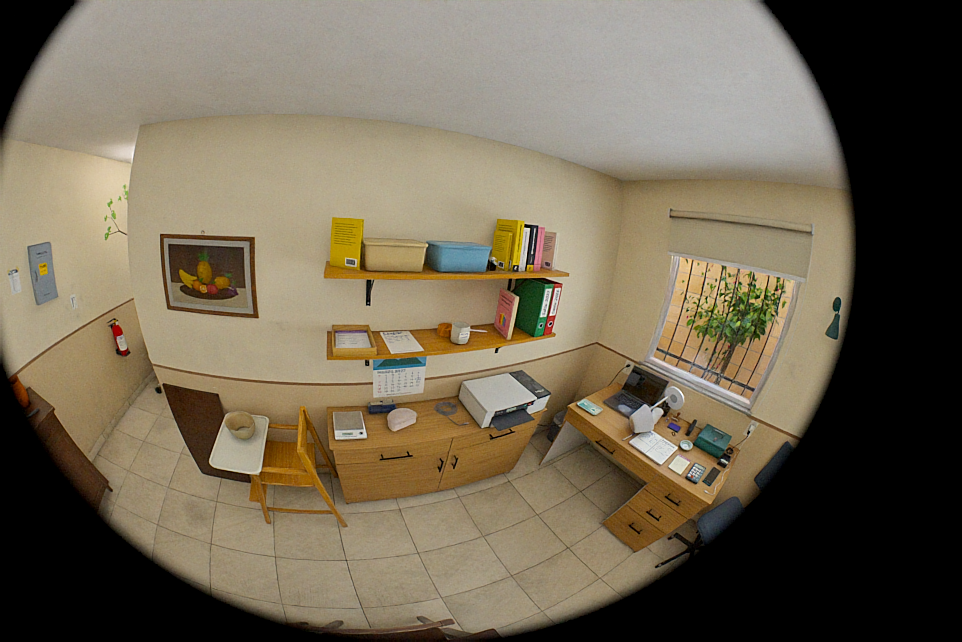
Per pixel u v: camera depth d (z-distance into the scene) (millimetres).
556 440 1373
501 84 686
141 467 578
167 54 343
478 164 1284
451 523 923
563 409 1864
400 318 1282
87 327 860
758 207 621
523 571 425
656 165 1081
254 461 747
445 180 1248
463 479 1215
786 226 416
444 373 1407
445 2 346
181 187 893
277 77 650
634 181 1546
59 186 569
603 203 1595
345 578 400
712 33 139
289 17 364
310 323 1160
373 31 458
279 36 432
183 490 632
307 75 664
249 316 1052
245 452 783
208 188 940
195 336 989
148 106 592
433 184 1234
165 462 779
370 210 1170
